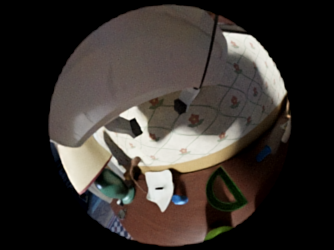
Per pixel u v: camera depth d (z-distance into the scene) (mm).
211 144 141
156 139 165
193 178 161
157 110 134
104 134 247
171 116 133
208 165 177
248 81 51
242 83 62
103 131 238
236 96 82
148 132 161
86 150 71
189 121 130
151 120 146
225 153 145
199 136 139
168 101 122
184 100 82
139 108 140
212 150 147
